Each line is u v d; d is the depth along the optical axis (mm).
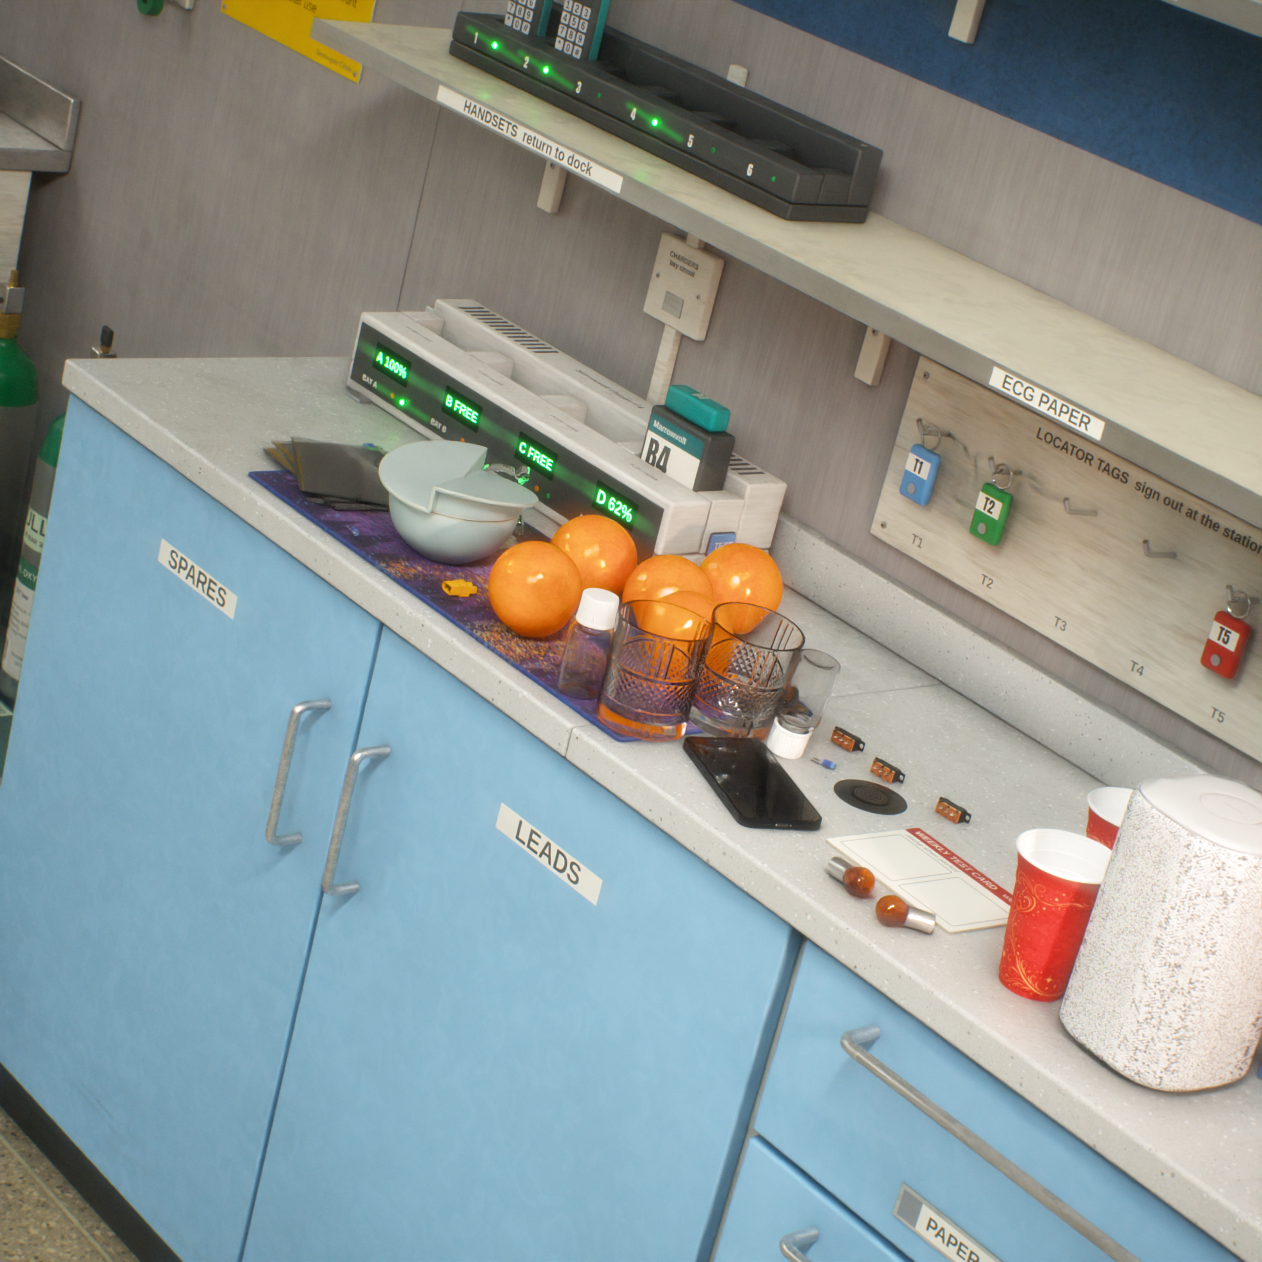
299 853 2716
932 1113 2065
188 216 3614
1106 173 2522
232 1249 2845
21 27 3892
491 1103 2518
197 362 3048
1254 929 1989
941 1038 2112
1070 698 2562
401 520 2628
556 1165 2456
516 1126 2494
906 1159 2145
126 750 2938
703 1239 2325
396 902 2605
